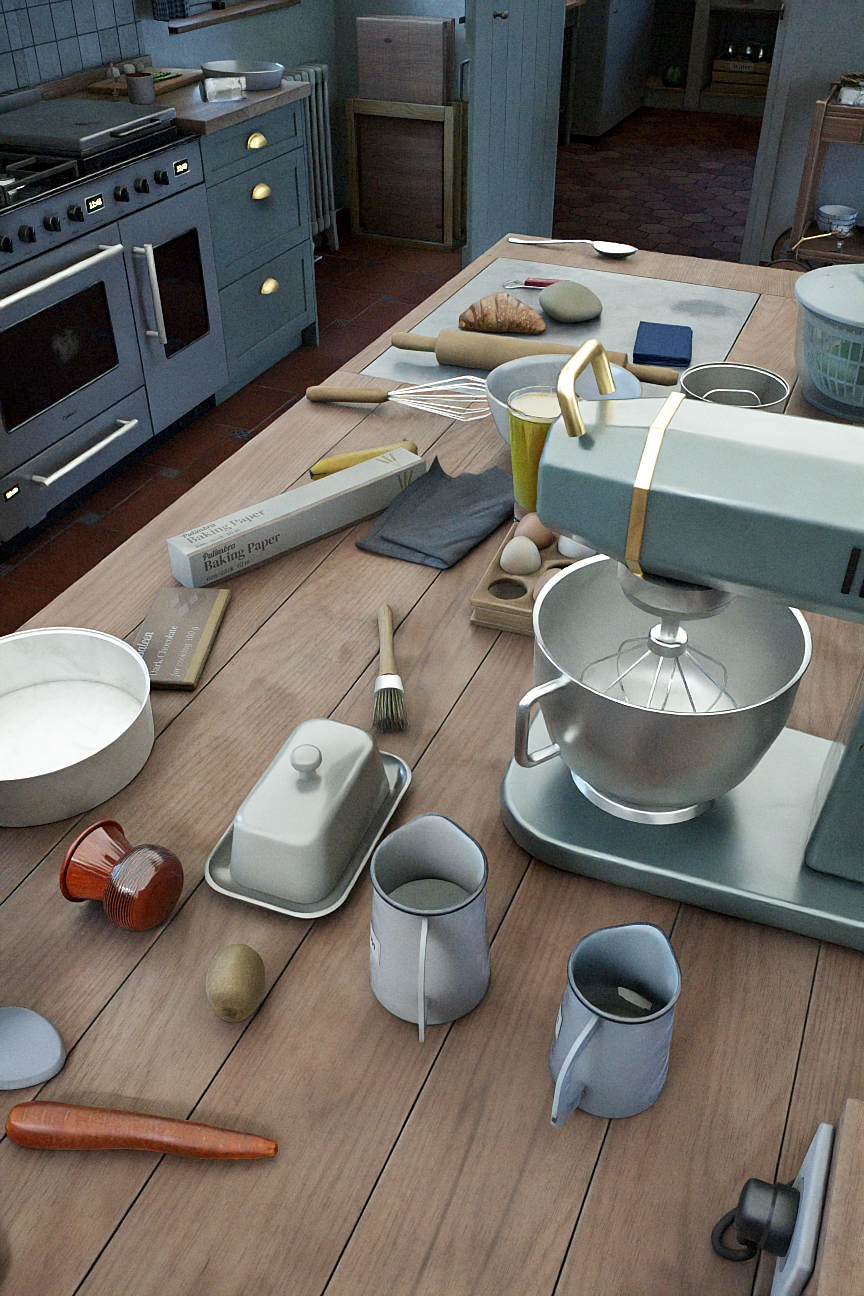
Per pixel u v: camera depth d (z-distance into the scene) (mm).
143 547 1241
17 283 2594
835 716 1005
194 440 3461
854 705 782
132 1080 716
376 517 1292
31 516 2846
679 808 851
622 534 717
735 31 7419
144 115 2965
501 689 1038
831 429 690
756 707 740
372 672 1059
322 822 814
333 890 837
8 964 789
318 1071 722
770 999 765
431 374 1622
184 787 934
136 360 3088
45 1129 663
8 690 1029
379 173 4890
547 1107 701
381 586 1177
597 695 749
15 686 1031
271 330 3750
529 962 791
